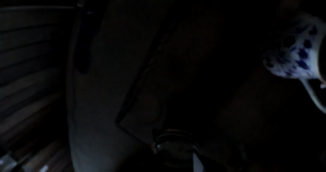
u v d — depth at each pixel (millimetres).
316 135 201
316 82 167
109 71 1314
